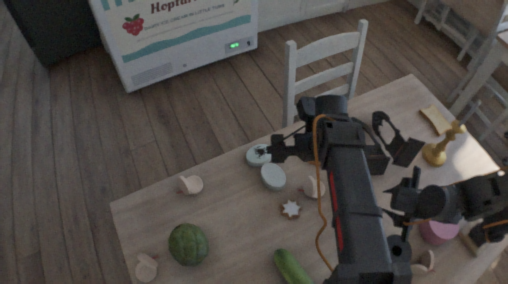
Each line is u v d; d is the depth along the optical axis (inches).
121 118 74.88
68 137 70.90
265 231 29.60
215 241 28.91
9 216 57.86
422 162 34.30
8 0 63.56
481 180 18.16
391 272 11.07
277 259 26.52
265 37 93.55
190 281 26.60
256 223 30.06
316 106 21.32
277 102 78.09
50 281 50.80
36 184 62.98
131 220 29.78
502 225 23.01
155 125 73.34
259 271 27.34
